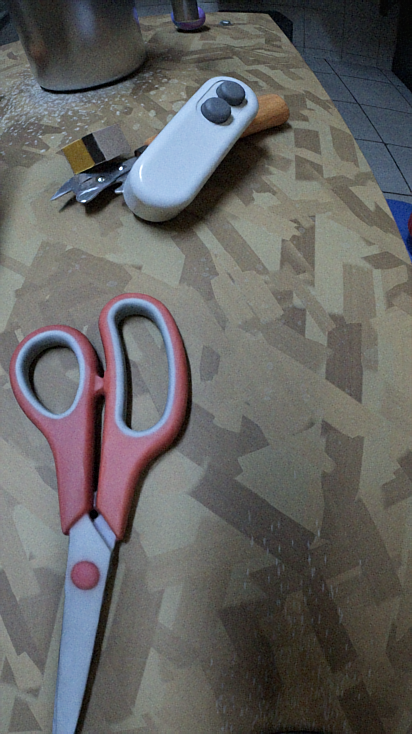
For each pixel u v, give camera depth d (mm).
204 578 157
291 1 1136
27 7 199
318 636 141
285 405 174
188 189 190
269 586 151
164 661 148
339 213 203
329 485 160
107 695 146
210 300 196
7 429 191
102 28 226
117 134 217
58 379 195
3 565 171
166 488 171
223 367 184
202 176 191
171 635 151
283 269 196
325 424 168
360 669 132
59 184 242
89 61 253
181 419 170
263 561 155
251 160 225
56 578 166
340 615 142
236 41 296
